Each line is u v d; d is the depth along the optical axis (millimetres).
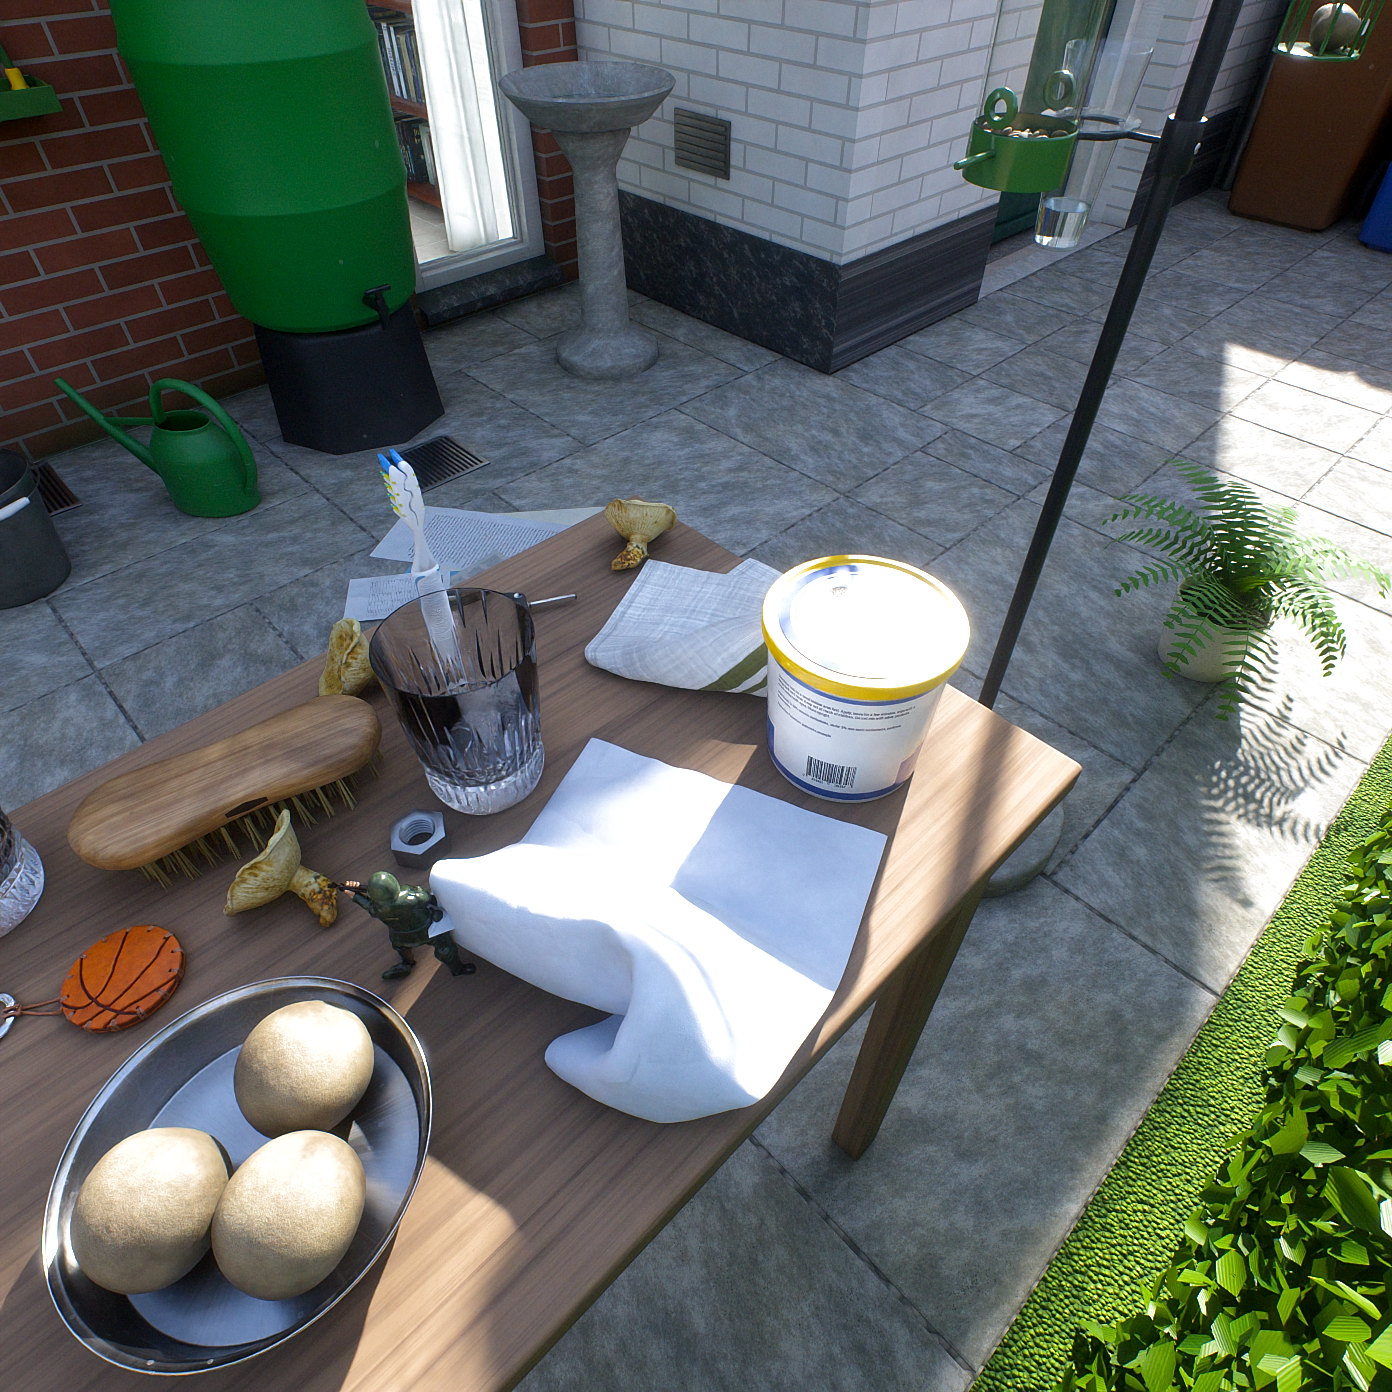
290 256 1855
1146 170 3244
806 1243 998
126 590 1824
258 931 473
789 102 2177
